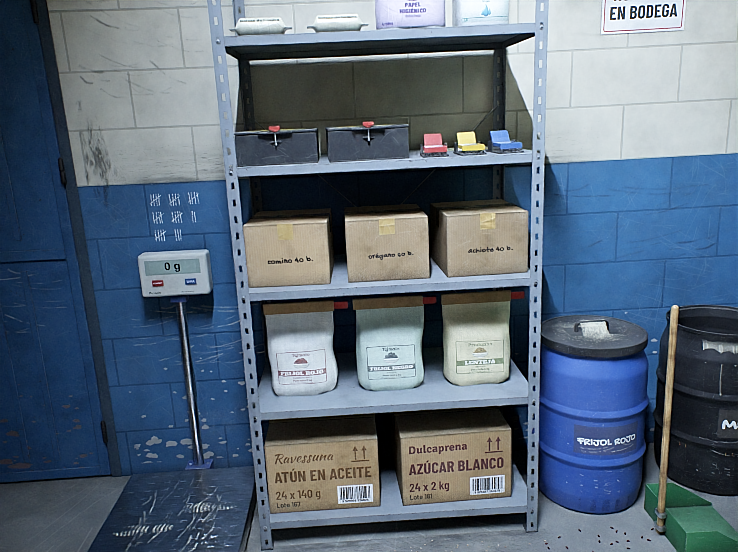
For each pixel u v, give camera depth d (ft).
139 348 8.346
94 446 8.667
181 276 7.754
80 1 7.319
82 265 8.037
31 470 8.710
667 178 8.102
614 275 8.383
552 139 7.921
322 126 7.763
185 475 8.201
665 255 8.346
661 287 8.451
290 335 7.008
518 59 7.674
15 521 7.910
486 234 6.583
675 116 7.919
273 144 6.221
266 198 7.945
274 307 7.026
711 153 8.049
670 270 8.399
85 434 8.619
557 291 8.403
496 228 6.575
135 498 7.761
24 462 8.660
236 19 7.319
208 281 7.801
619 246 8.290
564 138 7.924
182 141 7.736
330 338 7.042
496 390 7.024
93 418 8.540
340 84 7.654
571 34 7.632
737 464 7.576
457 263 6.632
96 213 7.901
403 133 6.267
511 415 8.810
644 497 7.776
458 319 7.107
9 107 7.575
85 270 8.054
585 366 7.076
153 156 7.764
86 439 8.637
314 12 7.449
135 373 8.427
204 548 6.796
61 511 8.057
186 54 7.500
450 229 6.538
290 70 7.591
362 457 7.101
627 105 7.861
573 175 8.041
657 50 7.720
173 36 7.448
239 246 6.301
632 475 7.410
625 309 8.504
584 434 7.224
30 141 7.677
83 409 8.531
